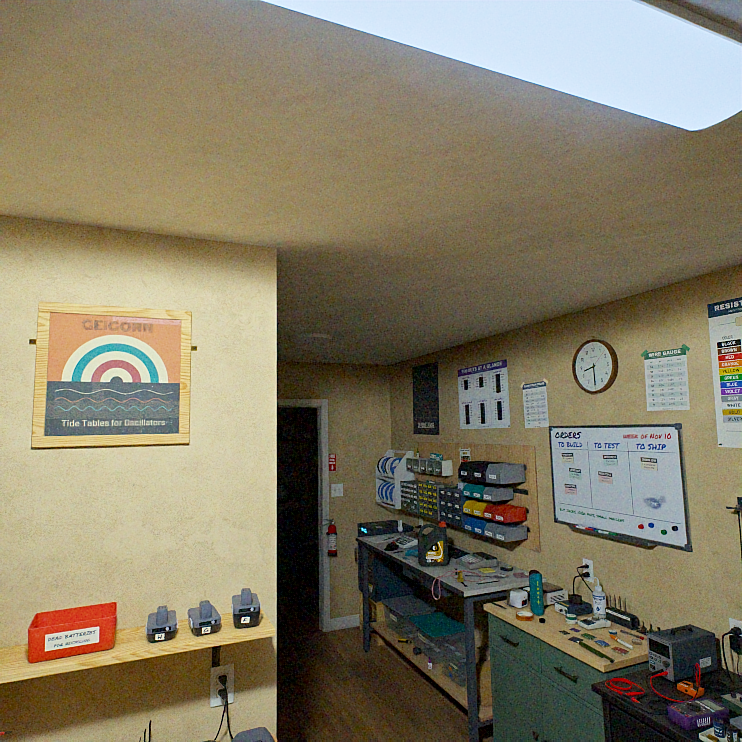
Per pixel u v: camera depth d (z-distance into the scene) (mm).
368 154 1215
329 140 1153
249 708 1623
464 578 3121
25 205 1448
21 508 1449
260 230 1662
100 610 1471
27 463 1466
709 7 805
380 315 2944
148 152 1188
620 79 871
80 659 1311
